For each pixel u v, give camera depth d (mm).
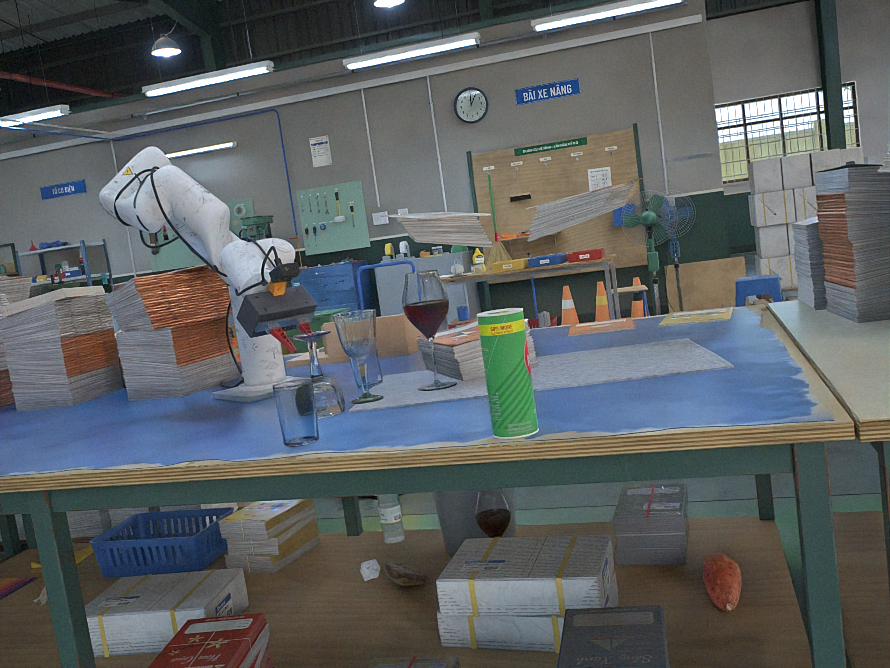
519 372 1220
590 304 8500
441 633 1887
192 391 2157
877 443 1133
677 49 7948
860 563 2016
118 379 2447
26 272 10217
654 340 1965
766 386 1336
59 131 9745
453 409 1497
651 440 1149
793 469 1142
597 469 1213
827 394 1235
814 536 1140
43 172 9954
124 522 2802
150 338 2132
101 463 1457
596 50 8139
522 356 1223
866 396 1188
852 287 1829
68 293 2239
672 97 8020
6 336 2251
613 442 1163
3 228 10213
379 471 1303
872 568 1982
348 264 8620
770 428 1107
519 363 1219
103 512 3240
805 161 8072
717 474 1170
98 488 1445
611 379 1550
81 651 1509
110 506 1444
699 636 1781
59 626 1500
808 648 1676
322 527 3423
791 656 1656
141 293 2102
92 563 2804
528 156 8347
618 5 7041
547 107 8335
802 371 1408
